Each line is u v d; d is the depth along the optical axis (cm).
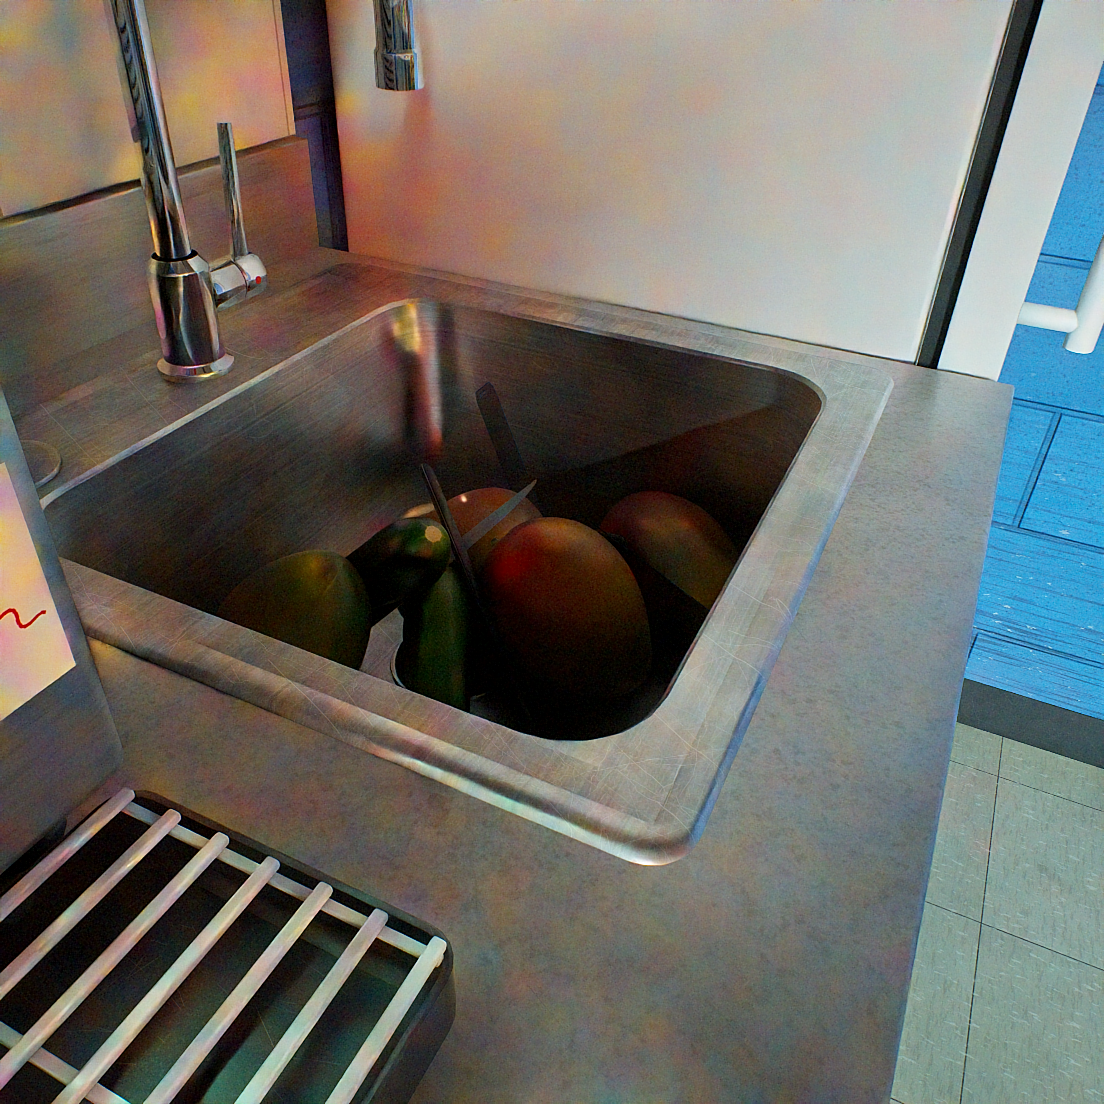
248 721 40.2
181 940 31.5
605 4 72.2
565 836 35.9
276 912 32.3
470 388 84.4
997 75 64.6
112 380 66.1
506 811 36.7
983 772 157.8
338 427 77.2
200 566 66.3
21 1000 29.6
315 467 75.6
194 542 65.2
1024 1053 119.5
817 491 56.6
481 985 30.9
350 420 78.4
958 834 147.2
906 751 39.9
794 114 70.4
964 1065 118.0
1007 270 69.5
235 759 38.5
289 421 71.4
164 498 61.8
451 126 83.0
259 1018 29.4
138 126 58.0
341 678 42.2
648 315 79.9
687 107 73.5
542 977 31.2
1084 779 157.2
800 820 36.8
